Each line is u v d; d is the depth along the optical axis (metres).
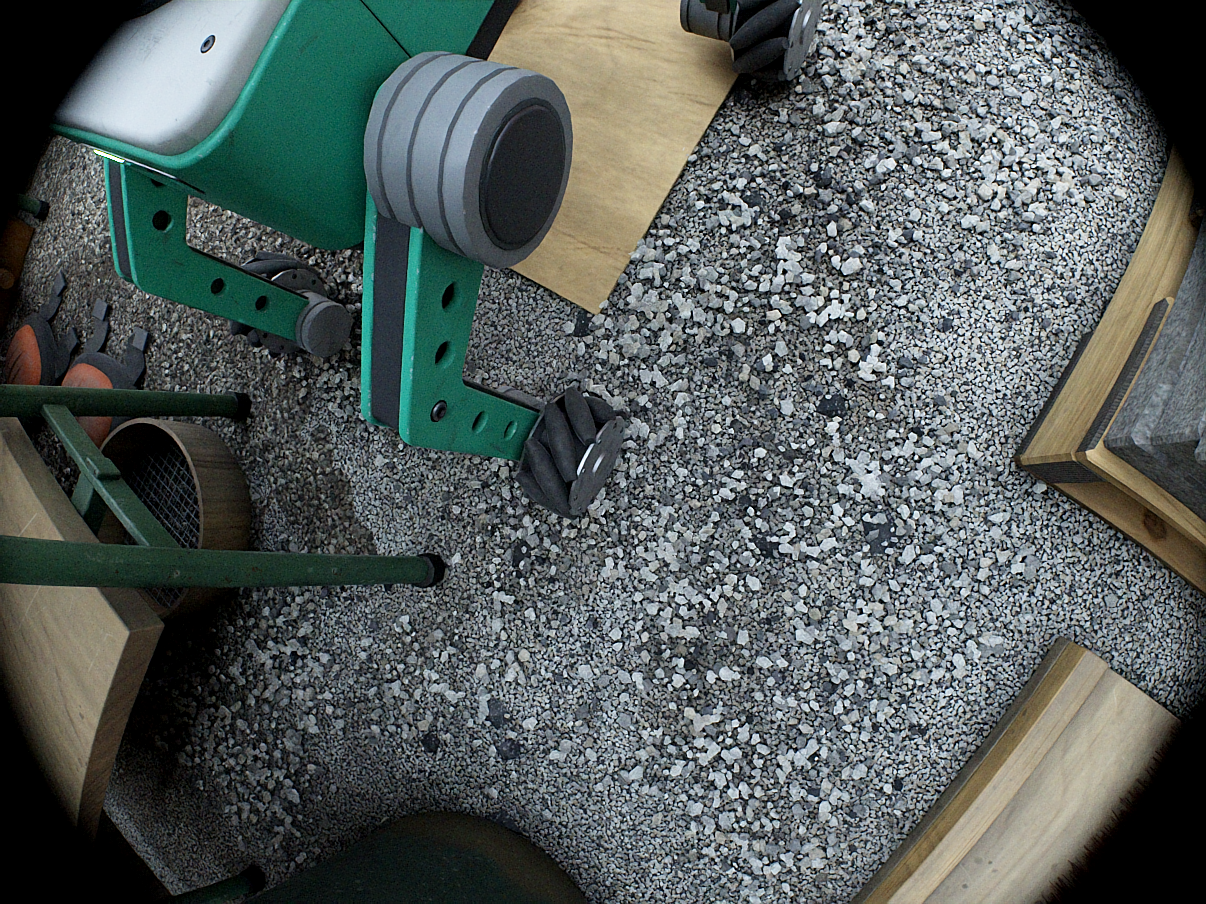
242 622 0.674
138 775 0.726
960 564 0.475
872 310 0.501
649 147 0.561
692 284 0.545
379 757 0.617
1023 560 0.461
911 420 0.487
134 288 0.764
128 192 0.360
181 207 0.402
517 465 0.589
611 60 0.577
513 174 0.245
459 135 0.219
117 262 0.400
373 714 0.613
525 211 0.266
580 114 0.582
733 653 0.523
